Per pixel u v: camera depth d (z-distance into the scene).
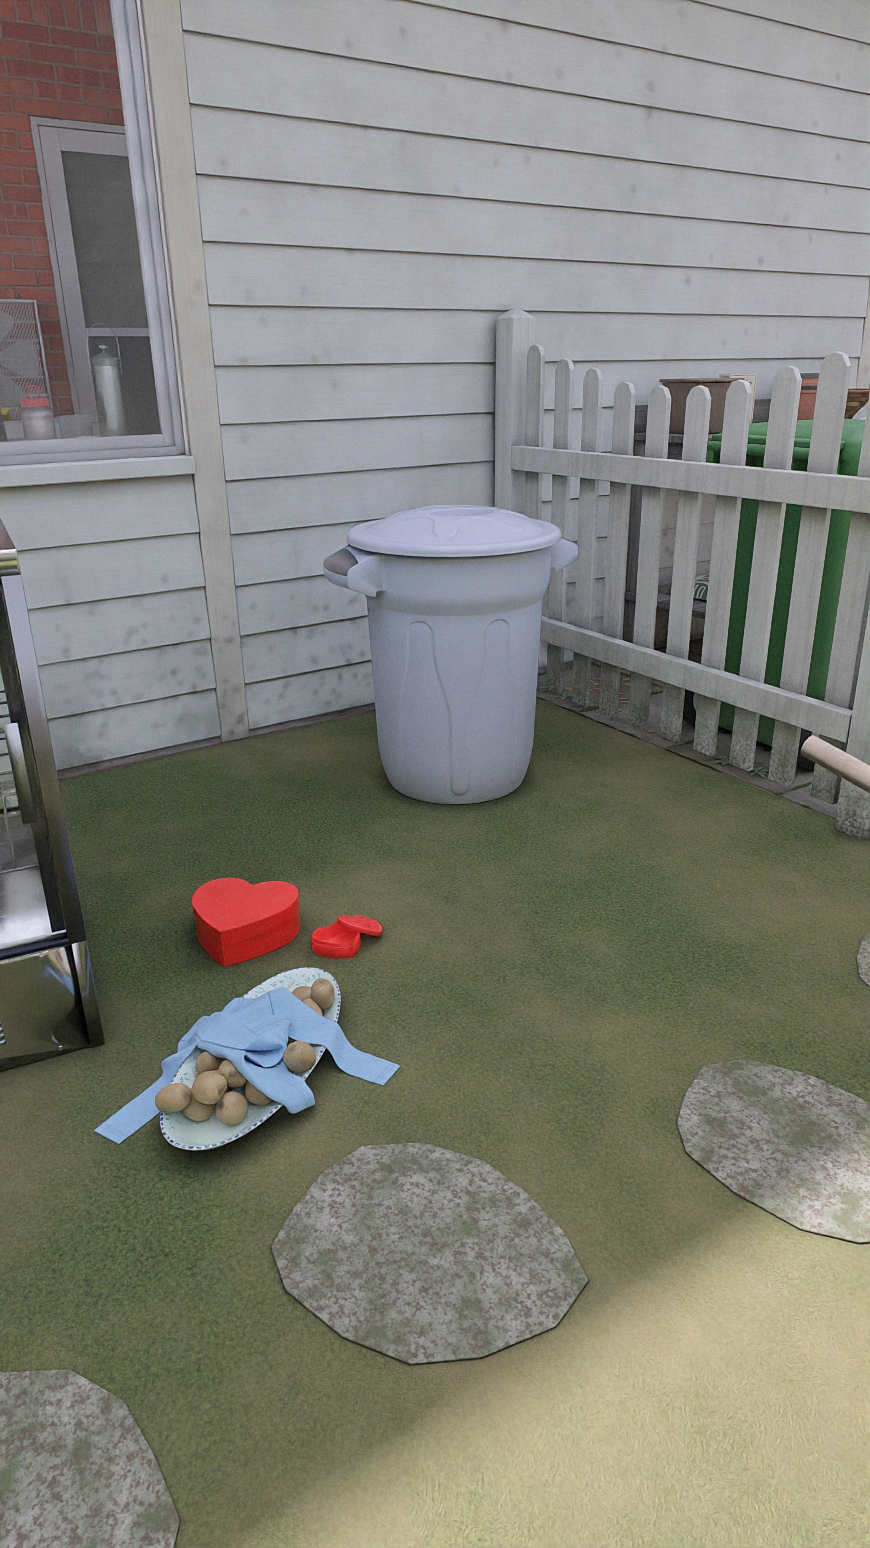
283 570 2.896
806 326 3.770
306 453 2.822
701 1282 1.207
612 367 3.327
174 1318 1.171
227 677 2.906
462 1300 1.184
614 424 2.727
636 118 3.070
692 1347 1.127
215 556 2.768
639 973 1.818
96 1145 1.434
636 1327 1.152
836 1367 1.103
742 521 2.715
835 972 1.812
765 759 2.776
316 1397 1.079
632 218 3.181
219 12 2.348
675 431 3.321
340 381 2.812
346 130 2.601
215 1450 1.028
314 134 2.559
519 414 3.050
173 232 2.444
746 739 2.582
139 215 2.447
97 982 1.815
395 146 2.684
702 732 2.708
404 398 2.935
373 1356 1.123
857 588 2.211
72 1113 1.496
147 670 2.769
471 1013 1.713
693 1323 1.156
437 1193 1.337
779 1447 1.023
